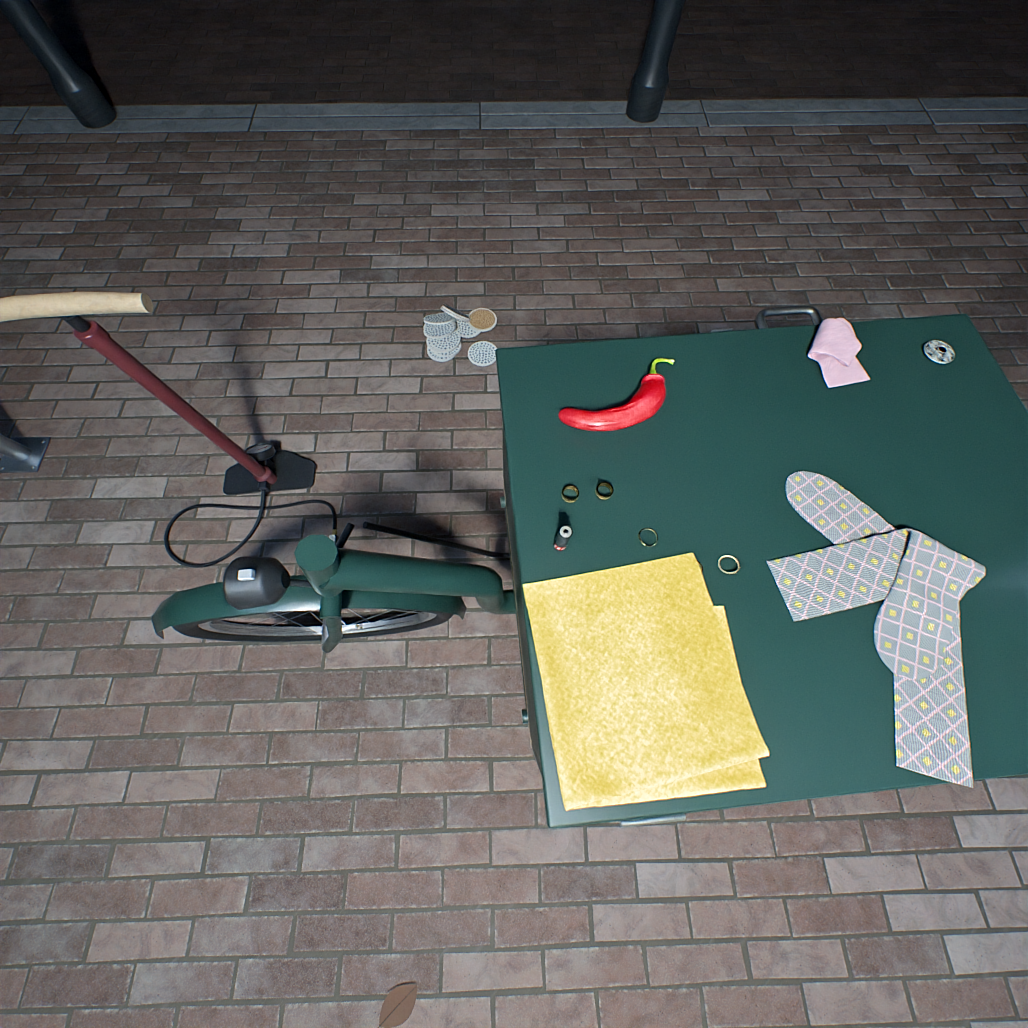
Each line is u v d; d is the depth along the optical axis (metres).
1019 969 0.862
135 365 0.765
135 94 1.910
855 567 0.457
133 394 1.343
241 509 1.201
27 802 0.956
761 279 1.531
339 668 1.060
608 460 0.507
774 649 0.431
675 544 0.470
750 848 0.930
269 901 0.894
